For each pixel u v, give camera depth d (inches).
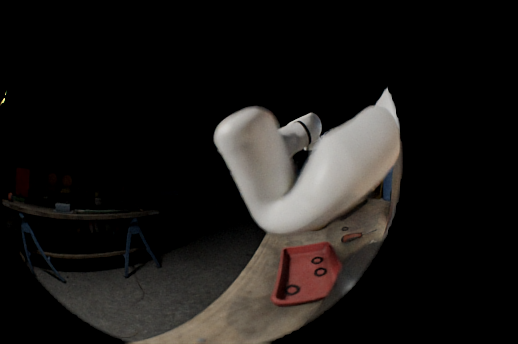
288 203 3.98
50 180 33.89
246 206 163.69
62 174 122.08
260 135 4.52
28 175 20.92
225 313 2.76
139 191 257.82
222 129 5.42
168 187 323.62
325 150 2.77
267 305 2.51
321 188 2.56
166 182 321.70
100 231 52.66
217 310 3.16
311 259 5.14
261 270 6.91
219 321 2.06
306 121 9.56
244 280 6.13
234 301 3.84
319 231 9.23
